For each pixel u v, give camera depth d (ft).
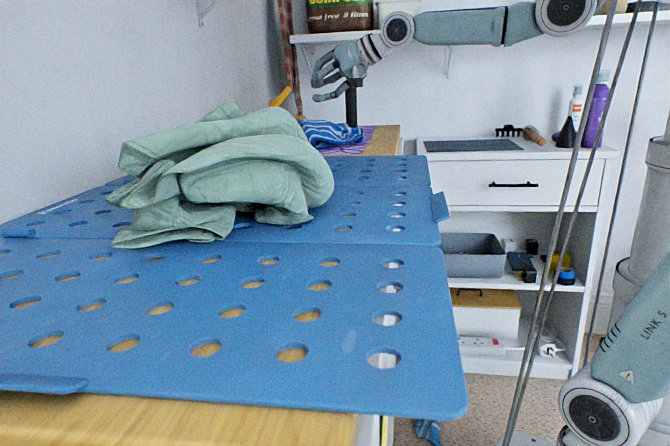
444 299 0.955
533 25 2.618
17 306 1.039
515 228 5.323
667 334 1.140
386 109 5.184
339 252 1.219
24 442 0.677
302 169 1.370
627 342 1.216
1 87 1.688
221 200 1.238
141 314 0.952
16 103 1.751
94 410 0.705
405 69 5.006
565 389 1.369
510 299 5.241
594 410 1.308
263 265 1.160
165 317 0.935
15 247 1.366
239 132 1.394
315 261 1.170
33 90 1.828
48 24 1.901
